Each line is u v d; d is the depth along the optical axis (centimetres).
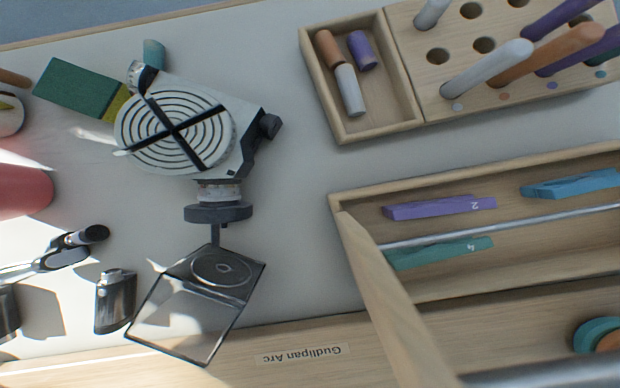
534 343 21.1
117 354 23.0
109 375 22.5
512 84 19.8
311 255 23.9
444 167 23.2
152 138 18.1
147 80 19.4
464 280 20.6
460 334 21.3
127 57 23.9
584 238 21.9
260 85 23.6
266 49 23.4
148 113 17.4
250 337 22.2
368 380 21.7
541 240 22.1
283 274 24.1
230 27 23.5
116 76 24.0
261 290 24.2
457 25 19.8
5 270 20.3
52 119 24.4
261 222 24.0
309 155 23.6
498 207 22.1
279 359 21.9
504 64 14.1
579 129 22.7
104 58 24.0
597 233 21.9
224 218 18.0
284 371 21.9
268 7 23.3
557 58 15.0
